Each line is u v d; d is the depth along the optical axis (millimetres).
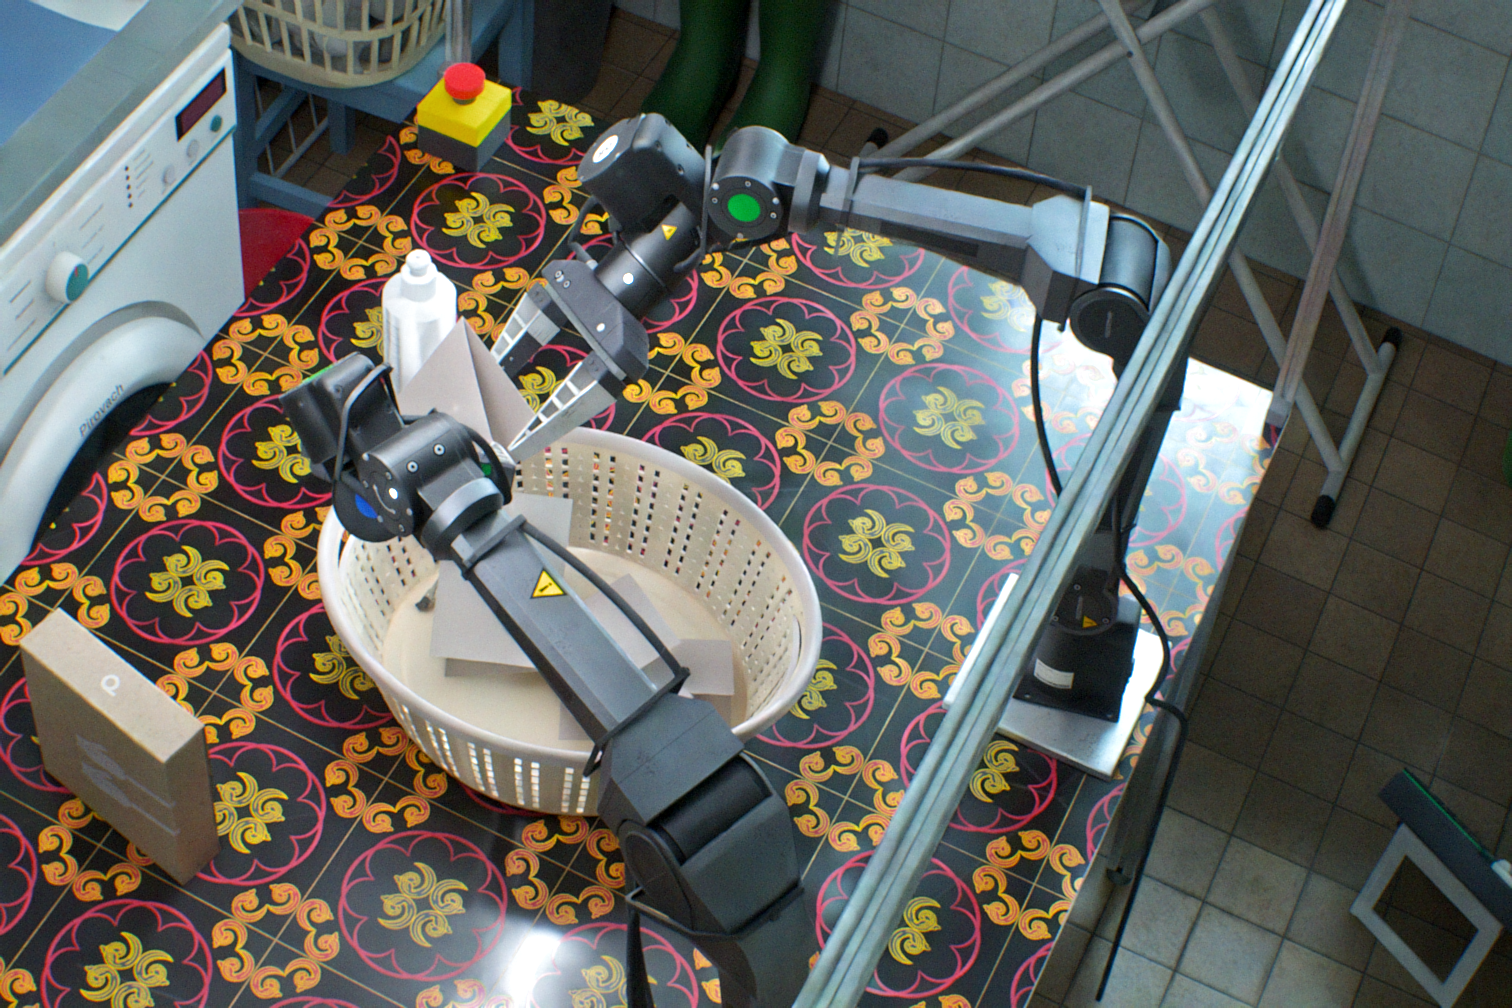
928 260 2443
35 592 2088
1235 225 1356
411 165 2469
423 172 2464
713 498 2083
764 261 2422
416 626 2099
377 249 2388
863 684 2103
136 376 2367
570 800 1958
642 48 3755
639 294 1853
